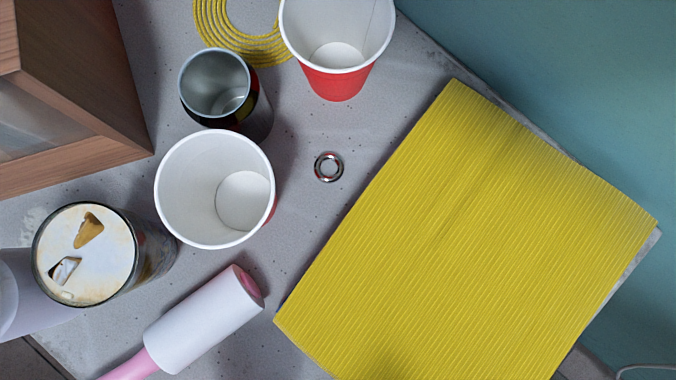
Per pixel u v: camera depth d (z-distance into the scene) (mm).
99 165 478
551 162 416
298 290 413
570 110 428
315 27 447
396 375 401
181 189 393
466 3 409
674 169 389
